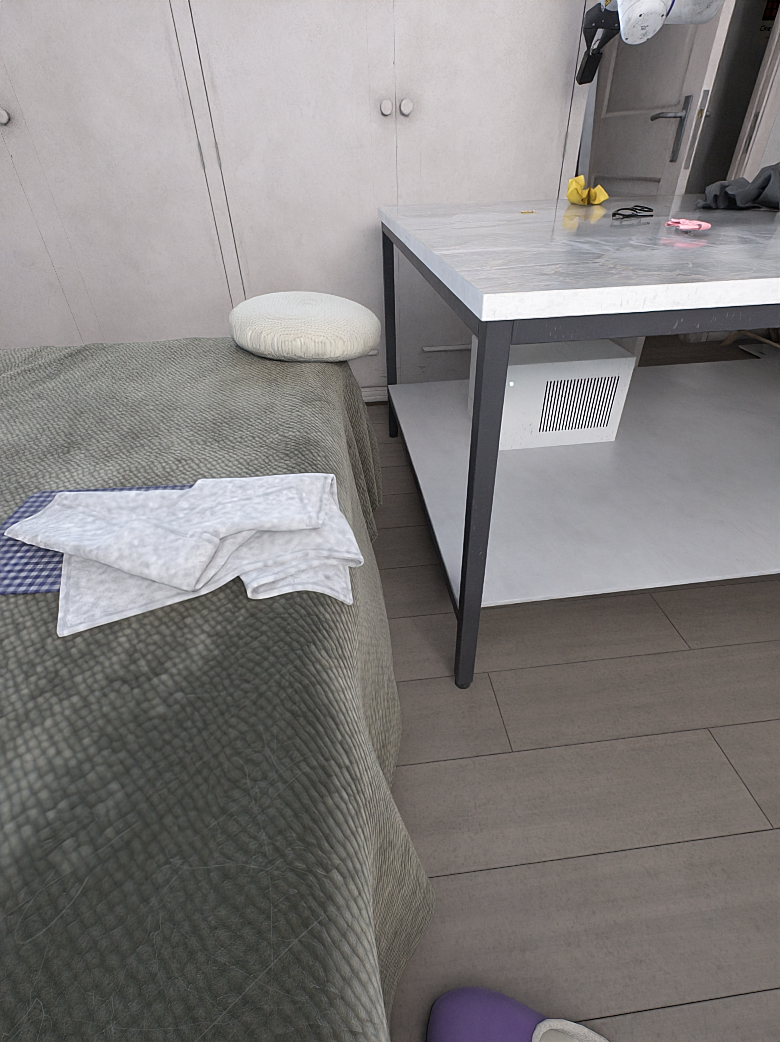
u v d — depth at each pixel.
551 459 1.468
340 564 0.569
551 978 0.724
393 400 1.842
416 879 0.544
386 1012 0.545
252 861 0.318
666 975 0.724
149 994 0.271
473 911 0.790
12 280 1.921
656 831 0.876
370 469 1.324
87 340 2.077
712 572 1.067
